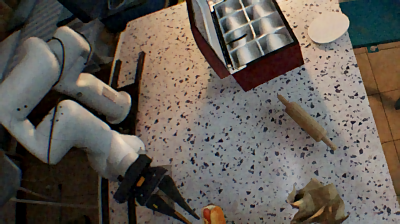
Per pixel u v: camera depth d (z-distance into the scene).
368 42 1.817
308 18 0.901
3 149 1.160
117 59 0.818
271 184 0.667
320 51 0.844
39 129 0.271
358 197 0.664
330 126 0.741
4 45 1.088
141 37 0.859
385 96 1.694
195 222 0.608
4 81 0.208
